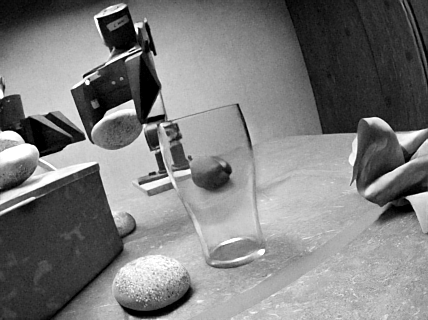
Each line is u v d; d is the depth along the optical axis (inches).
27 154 10.46
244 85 76.50
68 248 10.84
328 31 68.99
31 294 8.15
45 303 8.62
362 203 12.70
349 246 9.58
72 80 58.37
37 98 55.05
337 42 67.80
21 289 7.79
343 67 69.17
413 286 5.99
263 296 8.36
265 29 79.34
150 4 65.10
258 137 78.54
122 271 9.57
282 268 9.70
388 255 8.01
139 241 15.80
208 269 11.06
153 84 16.39
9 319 6.67
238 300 8.50
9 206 8.35
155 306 8.52
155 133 28.59
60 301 9.40
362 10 56.64
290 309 7.33
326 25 68.74
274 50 80.65
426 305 4.99
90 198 13.05
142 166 65.77
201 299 9.05
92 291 10.80
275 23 80.91
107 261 13.05
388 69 56.79
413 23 17.40
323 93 78.93
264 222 14.26
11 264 7.77
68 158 58.60
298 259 9.96
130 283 8.85
